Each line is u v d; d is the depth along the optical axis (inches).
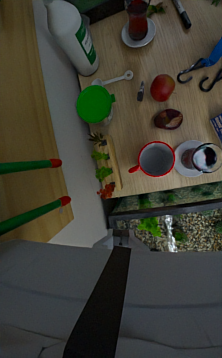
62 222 7.10
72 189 9.87
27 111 6.05
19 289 1.98
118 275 2.10
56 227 6.54
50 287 2.04
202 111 11.28
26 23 6.60
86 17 11.67
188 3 10.03
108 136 12.47
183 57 11.04
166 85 9.74
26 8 6.66
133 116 12.97
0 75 4.75
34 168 3.98
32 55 6.93
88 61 11.60
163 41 11.27
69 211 7.98
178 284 2.14
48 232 5.93
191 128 11.73
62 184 7.85
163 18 10.90
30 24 6.97
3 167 2.94
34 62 7.05
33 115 6.43
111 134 13.78
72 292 1.98
